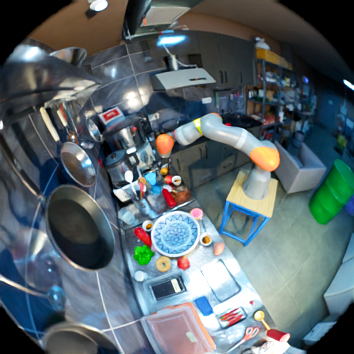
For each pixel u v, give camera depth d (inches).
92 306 9.26
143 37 25.32
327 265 26.37
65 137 20.11
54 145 15.76
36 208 9.10
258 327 11.23
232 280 21.07
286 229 52.31
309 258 36.07
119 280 19.36
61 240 9.40
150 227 32.74
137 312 16.65
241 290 18.45
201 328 13.53
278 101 66.99
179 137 32.77
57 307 3.66
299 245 43.54
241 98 75.24
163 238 30.39
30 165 9.36
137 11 9.51
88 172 20.41
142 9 8.11
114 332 8.23
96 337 3.89
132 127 38.23
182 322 15.09
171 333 13.43
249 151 27.50
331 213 35.40
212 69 45.96
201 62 42.78
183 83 41.83
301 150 57.07
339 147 71.19
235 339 10.79
